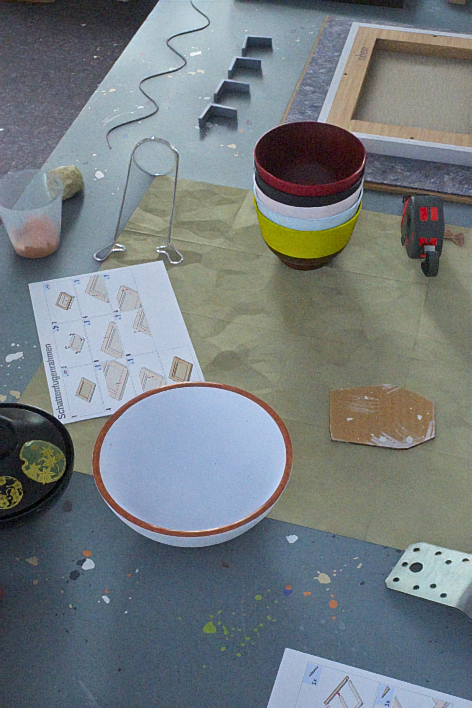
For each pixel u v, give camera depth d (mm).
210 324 1032
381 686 749
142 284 1075
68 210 1172
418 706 738
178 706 739
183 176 1220
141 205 1178
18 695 745
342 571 821
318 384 971
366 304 1053
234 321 1035
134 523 773
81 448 914
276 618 790
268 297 1061
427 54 1408
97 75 2981
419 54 1411
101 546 839
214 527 836
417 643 774
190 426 891
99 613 794
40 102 2873
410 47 1407
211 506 856
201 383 878
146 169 1231
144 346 1008
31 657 767
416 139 1225
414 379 975
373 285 1075
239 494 860
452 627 784
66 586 811
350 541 842
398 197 1188
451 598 773
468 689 747
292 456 819
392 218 1159
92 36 3154
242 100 1346
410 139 1224
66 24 3212
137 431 872
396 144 1221
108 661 764
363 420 933
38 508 799
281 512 863
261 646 773
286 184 986
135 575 819
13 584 813
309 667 760
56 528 852
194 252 1115
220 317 1039
